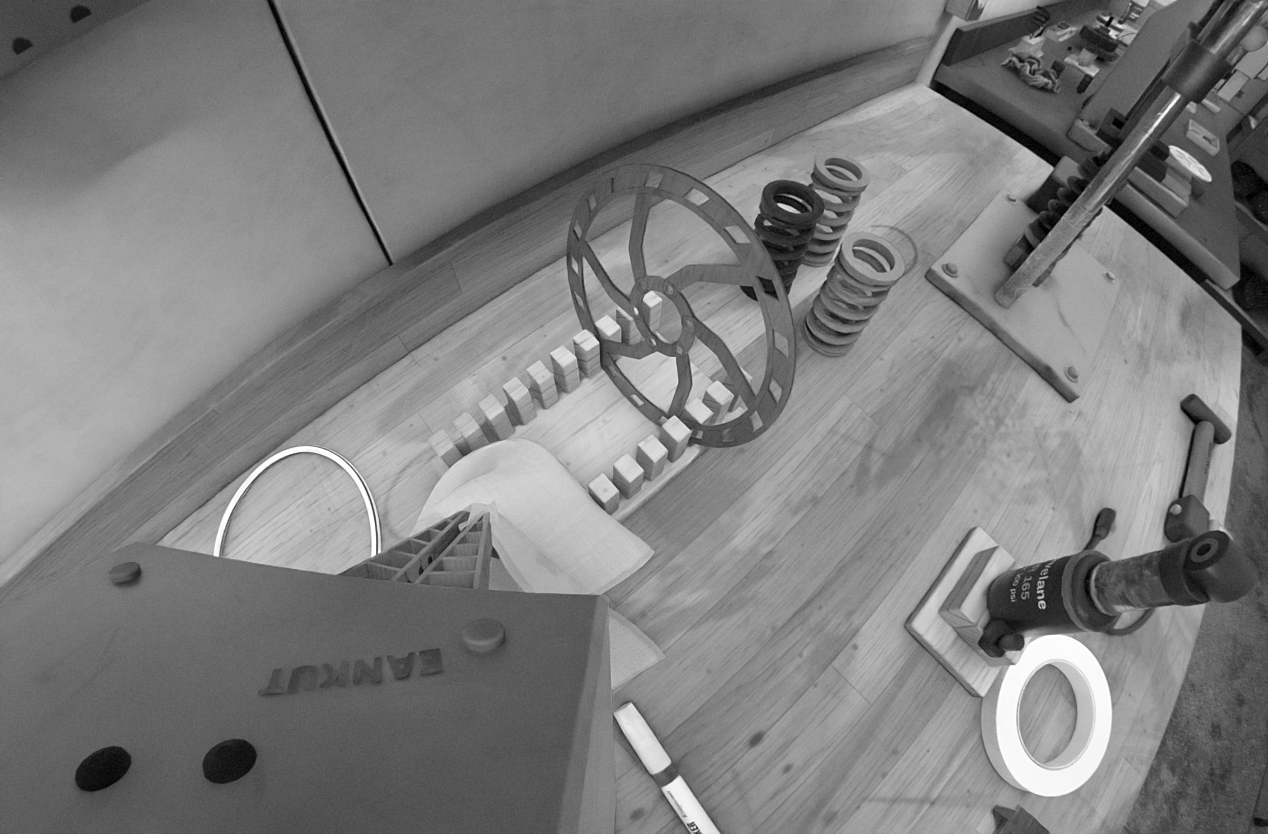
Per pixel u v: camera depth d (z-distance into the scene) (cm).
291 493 32.9
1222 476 33.7
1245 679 89.5
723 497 33.7
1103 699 23.8
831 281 34.3
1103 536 30.5
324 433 35.4
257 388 29.6
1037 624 21.3
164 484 27.7
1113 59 94.5
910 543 31.9
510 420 35.0
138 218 18.4
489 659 5.8
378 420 36.0
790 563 31.4
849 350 39.4
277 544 30.9
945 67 74.7
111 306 19.8
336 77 21.4
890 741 25.4
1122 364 40.4
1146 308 45.0
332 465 34.1
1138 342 42.1
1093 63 94.7
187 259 21.9
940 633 27.6
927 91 67.0
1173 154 69.7
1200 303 46.6
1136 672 25.8
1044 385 38.7
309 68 20.0
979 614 25.6
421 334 38.4
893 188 51.7
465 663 5.7
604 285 31.2
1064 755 23.2
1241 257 164.4
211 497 32.1
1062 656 25.7
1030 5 87.6
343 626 6.2
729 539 32.2
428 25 22.6
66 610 5.2
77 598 5.5
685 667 28.2
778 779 24.6
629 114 38.8
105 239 17.6
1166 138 74.9
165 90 15.6
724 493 33.8
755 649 28.7
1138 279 47.6
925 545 31.8
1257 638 95.2
